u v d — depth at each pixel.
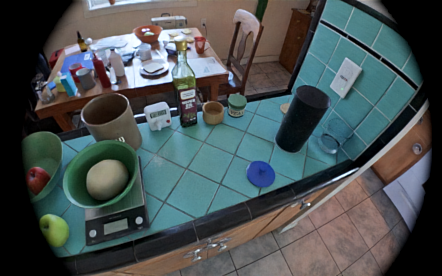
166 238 0.401
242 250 1.197
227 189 0.500
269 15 2.350
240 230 0.644
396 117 0.436
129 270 0.523
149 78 1.072
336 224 1.359
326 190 0.762
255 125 0.669
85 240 0.363
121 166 0.429
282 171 0.554
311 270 1.140
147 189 0.476
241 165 0.553
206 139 0.606
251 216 0.460
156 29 1.429
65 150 0.520
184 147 0.575
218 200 0.478
